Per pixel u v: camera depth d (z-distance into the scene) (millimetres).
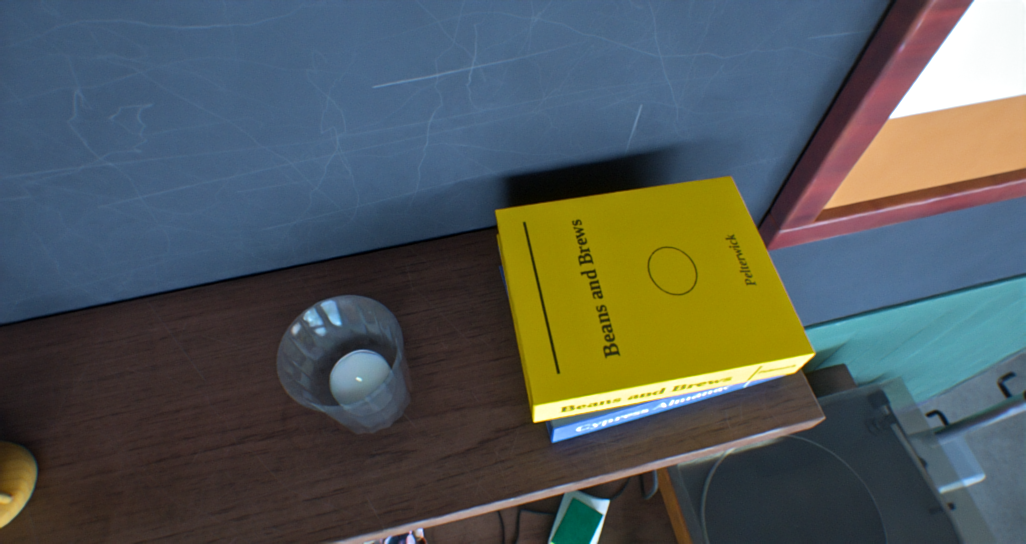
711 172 449
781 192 490
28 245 340
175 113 289
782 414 365
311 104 305
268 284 412
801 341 325
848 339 970
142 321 397
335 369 355
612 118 371
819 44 357
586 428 347
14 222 323
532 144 374
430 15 278
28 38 240
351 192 371
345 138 331
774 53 355
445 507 336
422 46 291
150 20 247
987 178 537
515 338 391
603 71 335
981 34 365
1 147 280
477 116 341
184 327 394
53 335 391
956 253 739
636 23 311
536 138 370
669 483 911
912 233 648
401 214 402
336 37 275
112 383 373
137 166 311
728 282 345
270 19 260
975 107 436
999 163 524
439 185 386
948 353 1278
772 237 518
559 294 340
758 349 322
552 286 343
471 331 394
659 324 330
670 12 310
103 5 236
